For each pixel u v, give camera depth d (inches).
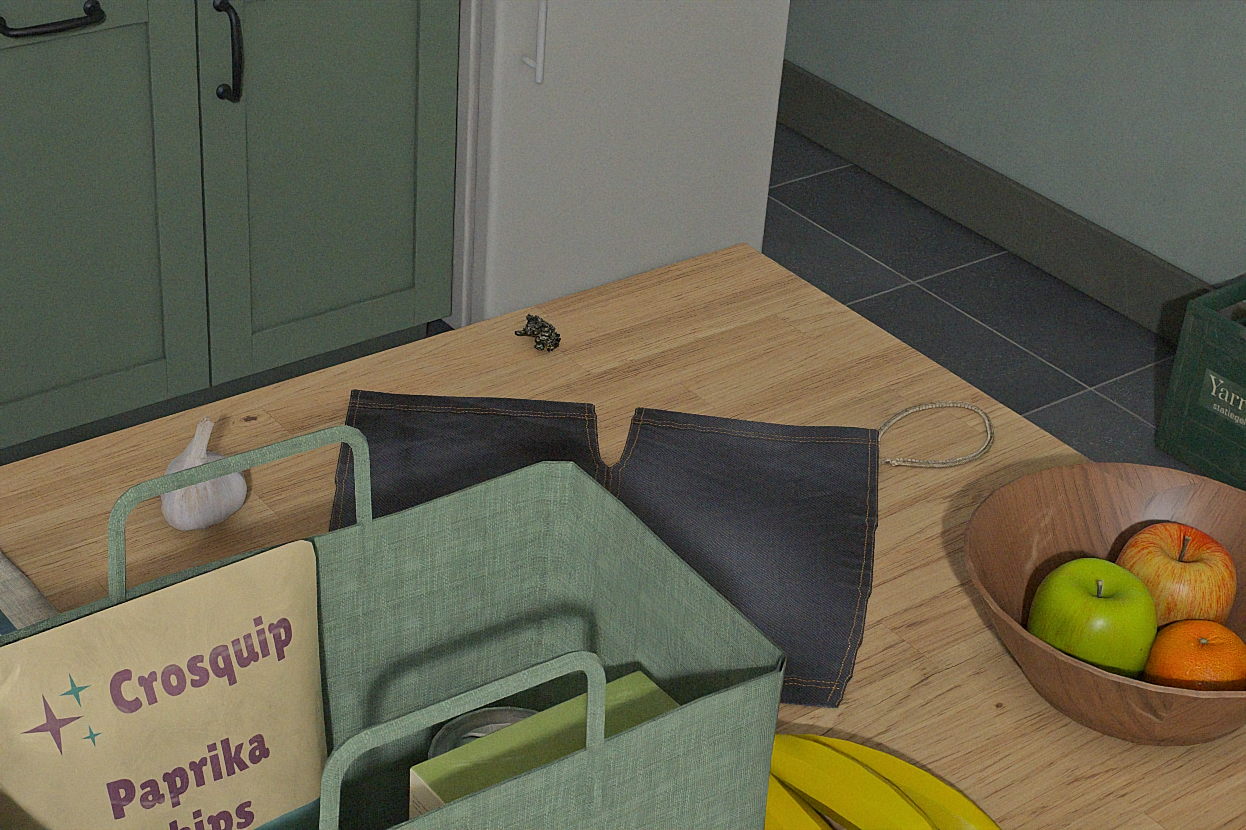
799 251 145.71
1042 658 48.24
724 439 59.56
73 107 105.42
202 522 53.65
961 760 48.90
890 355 64.38
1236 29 128.40
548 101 122.17
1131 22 134.62
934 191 152.02
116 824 35.73
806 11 158.64
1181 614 51.01
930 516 57.22
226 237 114.24
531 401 60.55
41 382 111.70
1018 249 146.98
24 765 34.90
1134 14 134.25
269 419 59.09
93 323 111.98
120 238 110.59
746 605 53.09
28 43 102.03
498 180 122.64
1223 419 122.72
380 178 119.16
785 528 56.09
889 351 64.58
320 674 38.75
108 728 35.38
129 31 105.37
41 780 35.04
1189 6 130.70
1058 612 49.86
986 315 139.79
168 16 105.95
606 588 40.81
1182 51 132.06
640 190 129.95
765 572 54.37
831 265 144.29
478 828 33.28
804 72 159.99
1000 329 138.32
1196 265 135.84
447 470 57.28
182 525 53.67
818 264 144.28
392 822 43.33
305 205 116.85
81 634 35.22
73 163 106.87
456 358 62.53
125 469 56.56
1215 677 49.18
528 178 123.95
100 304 111.71
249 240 115.64
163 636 35.96
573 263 129.34
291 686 37.52
